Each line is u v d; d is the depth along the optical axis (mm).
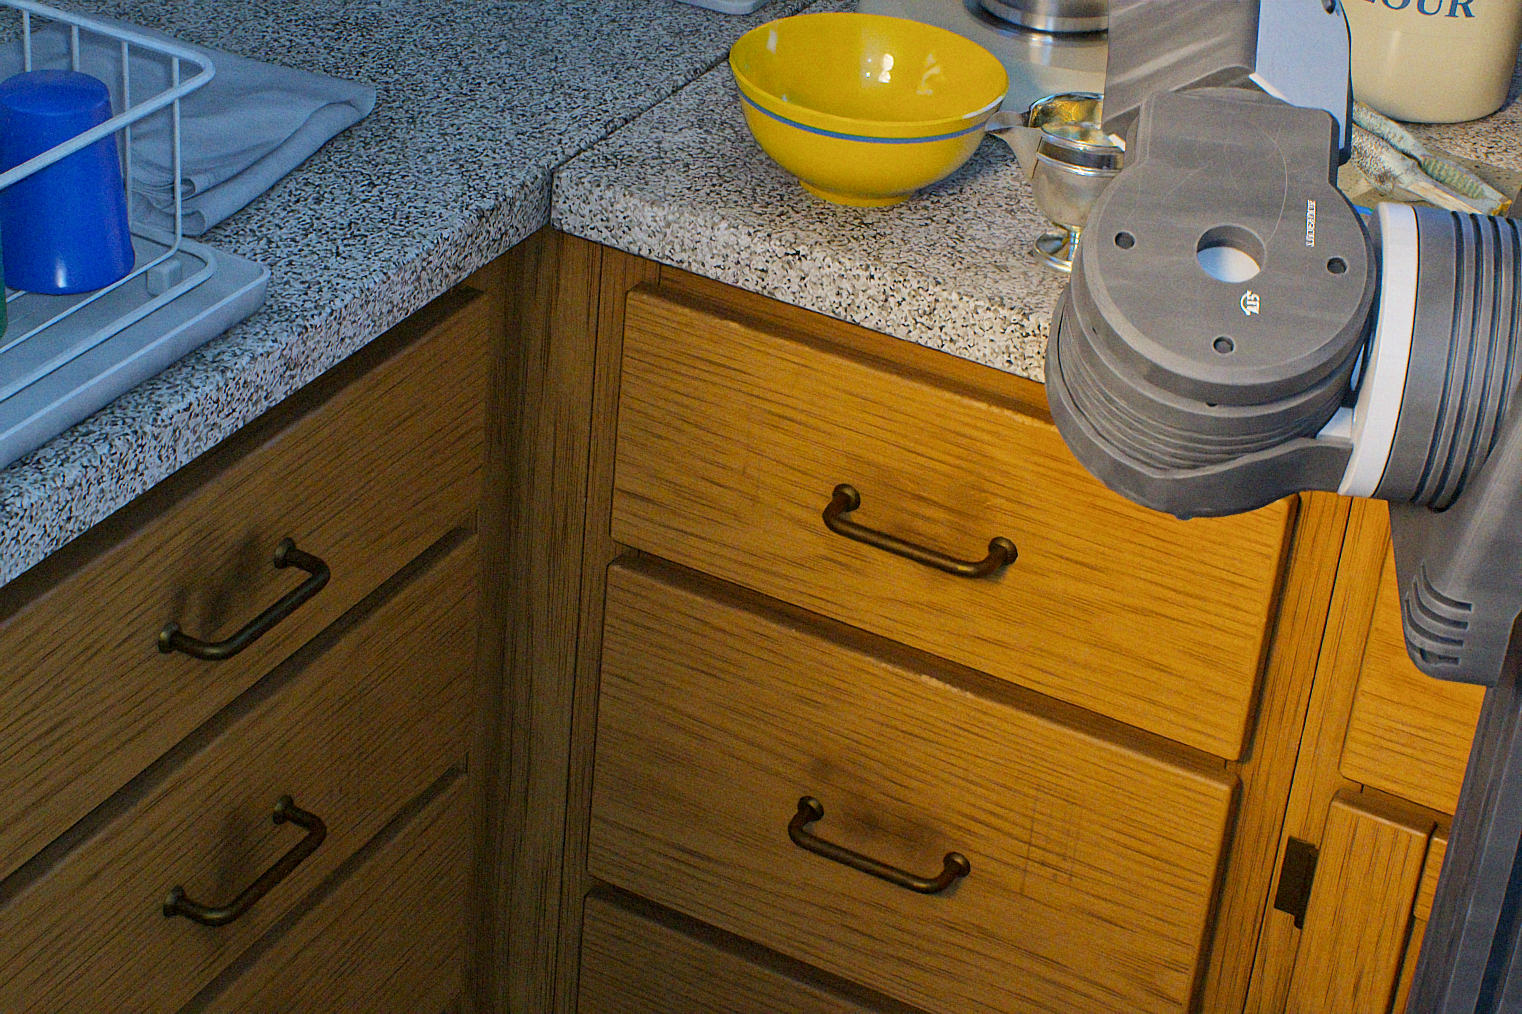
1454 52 1813
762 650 1772
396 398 1630
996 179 1722
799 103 1728
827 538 1714
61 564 1416
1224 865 1705
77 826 1502
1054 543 1643
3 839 1424
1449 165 1740
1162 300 964
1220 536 1591
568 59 1819
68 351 1402
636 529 1778
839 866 1814
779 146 1642
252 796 1624
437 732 1800
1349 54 1063
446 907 1888
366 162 1671
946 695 1722
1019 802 1729
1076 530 1632
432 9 1868
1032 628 1673
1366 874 1638
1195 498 1008
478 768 1915
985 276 1614
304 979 1745
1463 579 982
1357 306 964
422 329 1645
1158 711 1657
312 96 1692
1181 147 993
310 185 1640
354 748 1712
